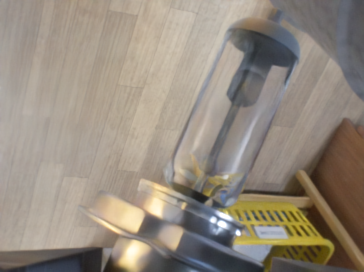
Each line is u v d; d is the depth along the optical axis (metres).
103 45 1.273
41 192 1.492
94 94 1.348
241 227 0.110
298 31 1.404
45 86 1.296
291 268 0.111
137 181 1.567
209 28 1.325
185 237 0.096
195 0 1.269
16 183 1.449
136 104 1.402
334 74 1.528
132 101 1.392
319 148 1.698
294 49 0.115
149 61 1.334
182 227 0.098
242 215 1.505
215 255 0.097
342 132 1.643
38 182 1.468
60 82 1.301
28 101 1.308
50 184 1.484
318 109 1.594
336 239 1.625
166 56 1.339
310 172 1.755
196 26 1.311
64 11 1.196
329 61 1.494
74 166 1.469
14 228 1.545
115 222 0.101
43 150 1.408
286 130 1.610
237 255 0.100
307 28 0.959
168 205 0.106
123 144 1.470
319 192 1.715
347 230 1.586
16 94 1.288
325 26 0.854
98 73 1.315
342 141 1.639
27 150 1.394
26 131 1.358
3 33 1.188
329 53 0.918
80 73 1.301
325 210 1.593
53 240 1.617
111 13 1.230
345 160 1.620
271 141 1.620
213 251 0.097
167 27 1.291
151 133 1.474
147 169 1.550
